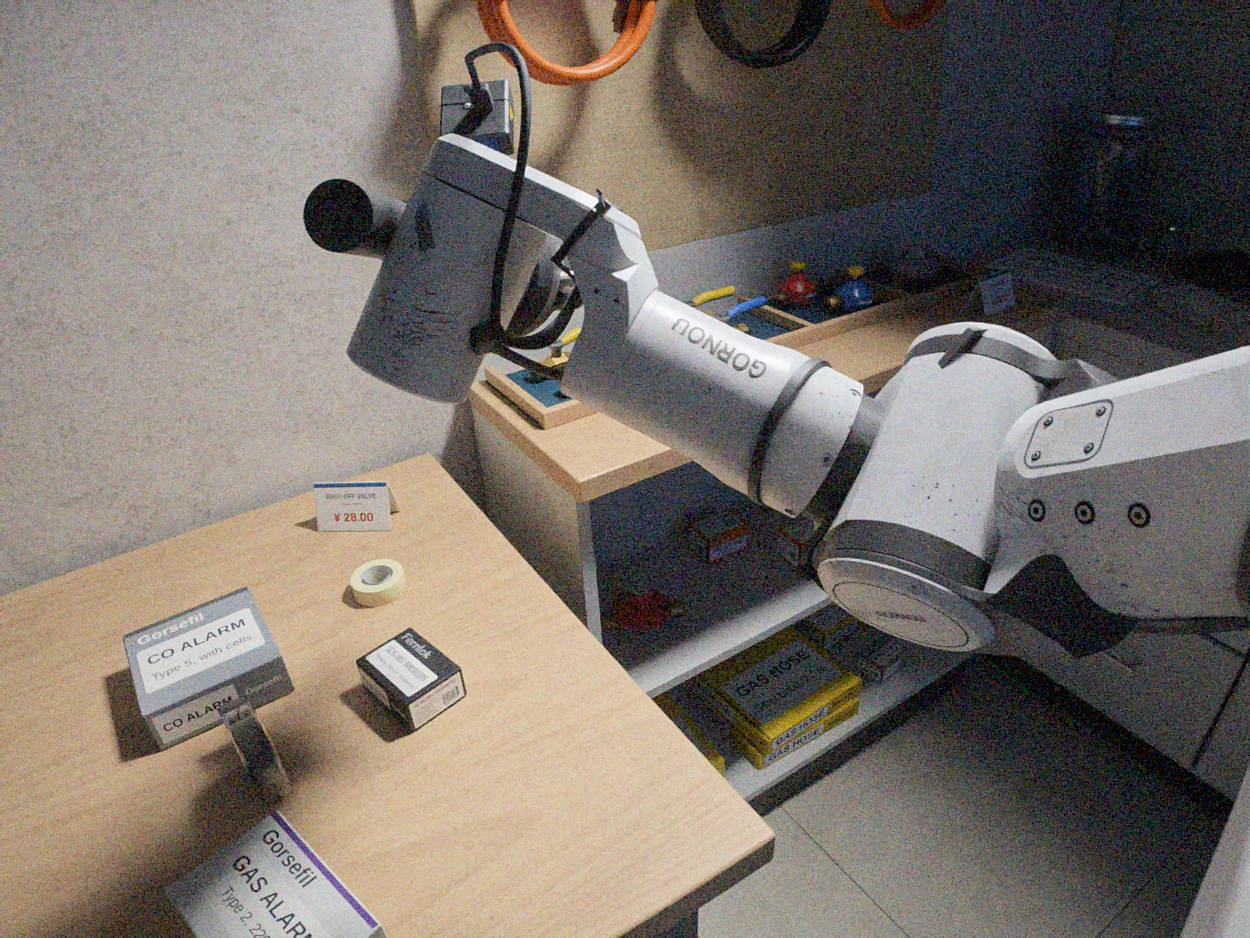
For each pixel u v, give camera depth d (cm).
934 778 151.5
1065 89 154.0
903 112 129.6
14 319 76.8
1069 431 28.5
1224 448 22.0
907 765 154.7
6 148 70.2
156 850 56.9
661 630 121.7
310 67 82.7
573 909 52.7
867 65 121.3
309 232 36.6
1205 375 24.0
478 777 62.6
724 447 36.4
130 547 93.2
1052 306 123.1
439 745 65.5
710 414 36.0
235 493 98.0
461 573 85.3
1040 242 164.3
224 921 47.0
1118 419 26.6
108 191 77.0
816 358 36.9
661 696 149.7
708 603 126.5
